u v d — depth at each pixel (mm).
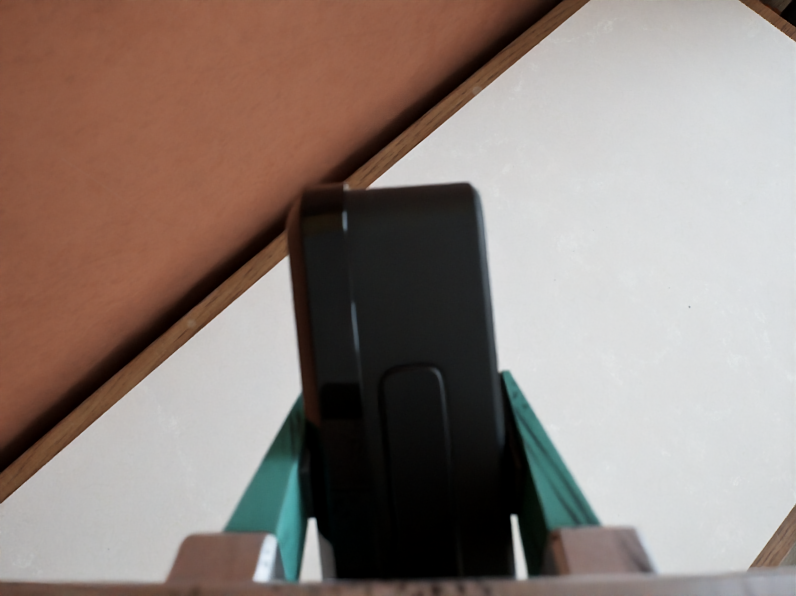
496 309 399
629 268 411
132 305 367
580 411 379
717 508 362
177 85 257
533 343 392
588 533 83
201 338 388
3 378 319
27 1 180
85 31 204
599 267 410
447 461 106
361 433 105
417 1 353
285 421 115
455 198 108
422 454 106
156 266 355
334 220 104
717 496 364
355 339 104
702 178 435
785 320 401
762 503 363
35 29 189
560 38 472
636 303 403
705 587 61
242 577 77
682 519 359
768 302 405
